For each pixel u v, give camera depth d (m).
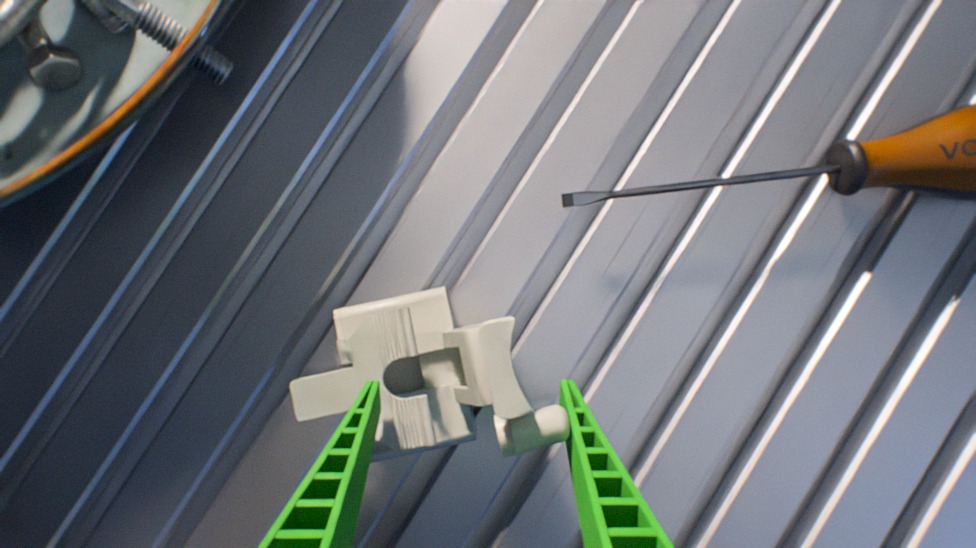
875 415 0.233
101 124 0.184
